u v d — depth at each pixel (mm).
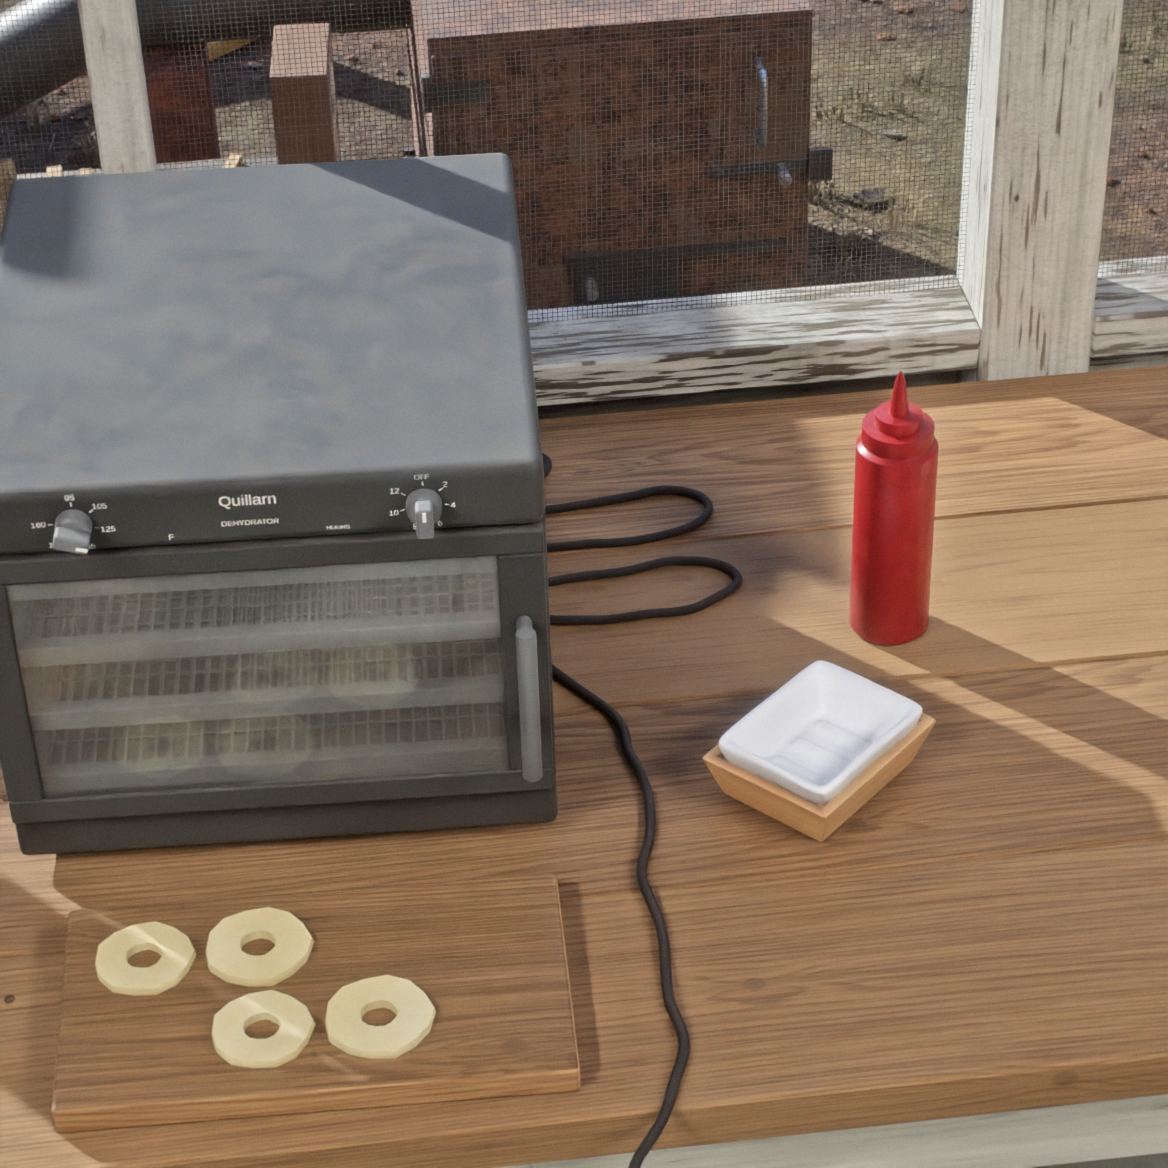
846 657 1949
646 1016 1673
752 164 3605
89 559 1632
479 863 1786
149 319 1755
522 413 1657
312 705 1725
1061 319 2227
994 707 1900
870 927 1730
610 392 2215
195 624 1791
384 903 1729
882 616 1941
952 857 1781
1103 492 2103
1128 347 2252
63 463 1626
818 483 2122
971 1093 1637
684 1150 1724
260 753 1757
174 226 1850
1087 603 1992
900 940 1720
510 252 1812
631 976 1701
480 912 1720
